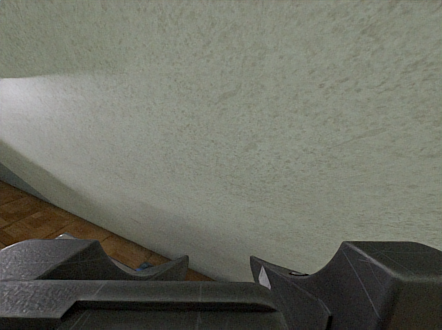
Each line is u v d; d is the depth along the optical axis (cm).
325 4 10.7
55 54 22.8
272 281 7.0
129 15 15.7
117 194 54.2
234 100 17.3
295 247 32.9
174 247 74.0
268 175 22.6
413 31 10.1
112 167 41.1
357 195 19.3
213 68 16.0
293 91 14.7
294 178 21.3
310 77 13.5
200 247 58.4
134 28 16.3
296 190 22.5
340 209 21.8
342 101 13.8
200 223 43.5
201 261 72.1
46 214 130.8
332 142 16.4
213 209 35.5
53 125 38.0
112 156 37.0
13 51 25.8
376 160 15.9
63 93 28.2
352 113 14.1
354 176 17.9
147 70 18.9
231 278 71.9
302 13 11.3
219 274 75.7
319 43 12.0
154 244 87.4
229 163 24.0
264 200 26.7
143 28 16.0
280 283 6.2
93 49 19.8
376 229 21.7
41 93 30.8
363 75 12.2
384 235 21.9
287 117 16.4
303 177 20.6
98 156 39.9
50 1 17.8
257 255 43.2
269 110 16.6
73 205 103.7
